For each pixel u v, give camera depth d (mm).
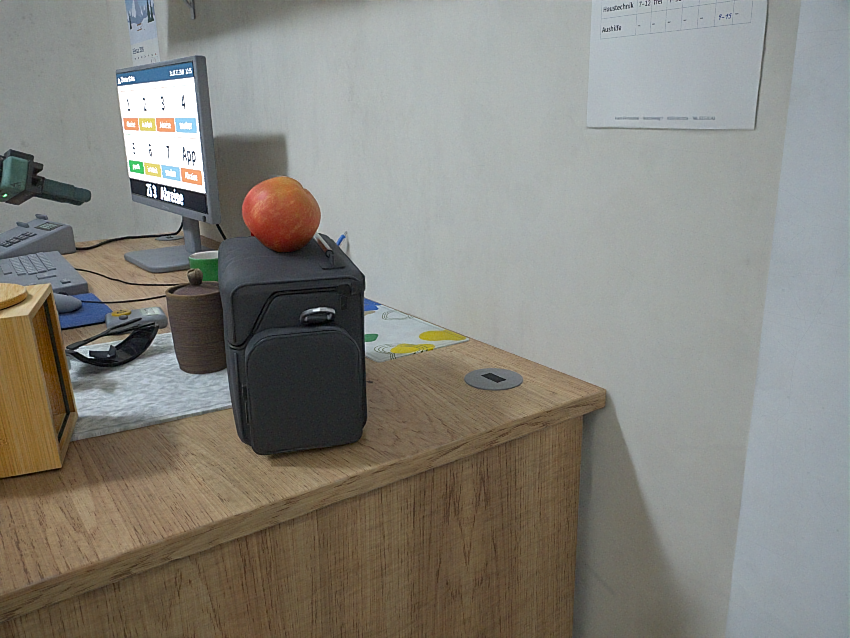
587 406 878
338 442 732
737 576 434
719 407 771
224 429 797
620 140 814
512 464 837
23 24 2341
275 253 793
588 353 913
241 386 725
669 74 747
